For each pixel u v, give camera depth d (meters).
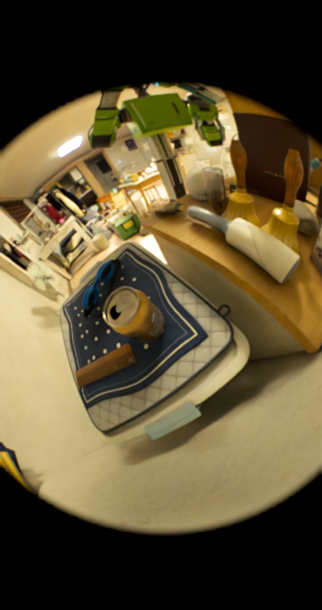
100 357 0.251
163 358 0.210
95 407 0.208
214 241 0.197
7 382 0.315
